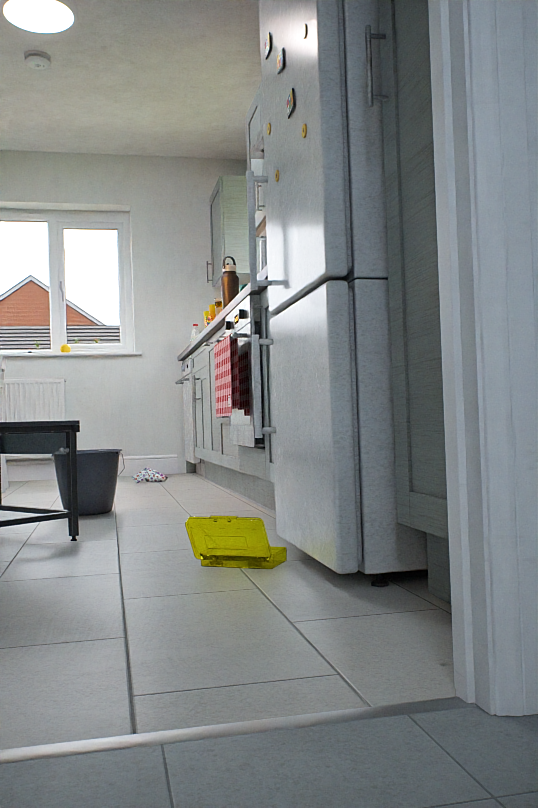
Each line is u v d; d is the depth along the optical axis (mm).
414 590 1615
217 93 4794
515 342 934
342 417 1622
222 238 5371
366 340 1638
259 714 957
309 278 1758
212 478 4854
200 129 5368
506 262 937
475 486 952
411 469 1511
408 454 1510
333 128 1636
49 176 5696
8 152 5639
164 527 2753
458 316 977
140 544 2374
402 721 919
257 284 2154
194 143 5631
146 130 5354
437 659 1150
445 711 946
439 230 1005
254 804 731
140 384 5794
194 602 1573
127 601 1602
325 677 1086
